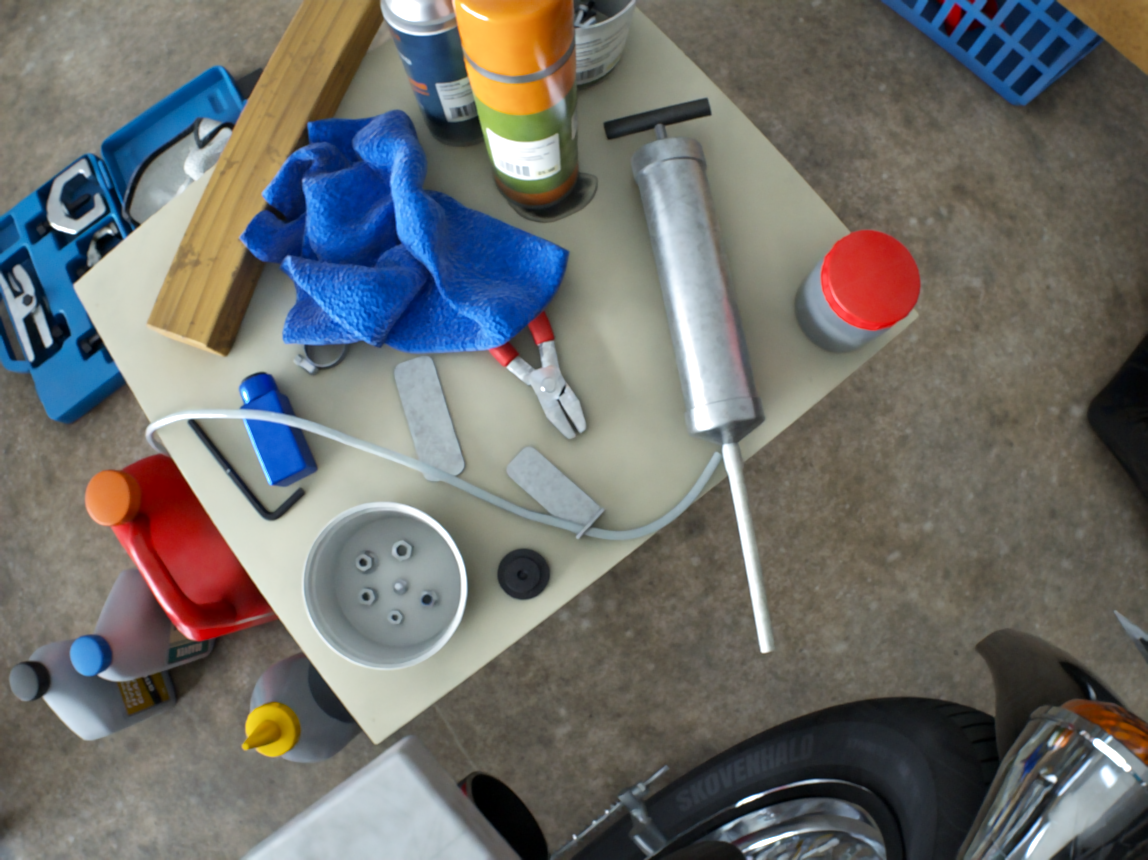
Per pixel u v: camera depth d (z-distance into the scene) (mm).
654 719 862
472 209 576
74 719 691
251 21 968
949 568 883
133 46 965
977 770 434
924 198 939
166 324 537
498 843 118
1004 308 922
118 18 972
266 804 845
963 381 910
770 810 672
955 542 887
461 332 560
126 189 915
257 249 532
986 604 878
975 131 952
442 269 541
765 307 579
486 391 571
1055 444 901
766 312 579
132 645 683
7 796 838
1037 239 934
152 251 584
